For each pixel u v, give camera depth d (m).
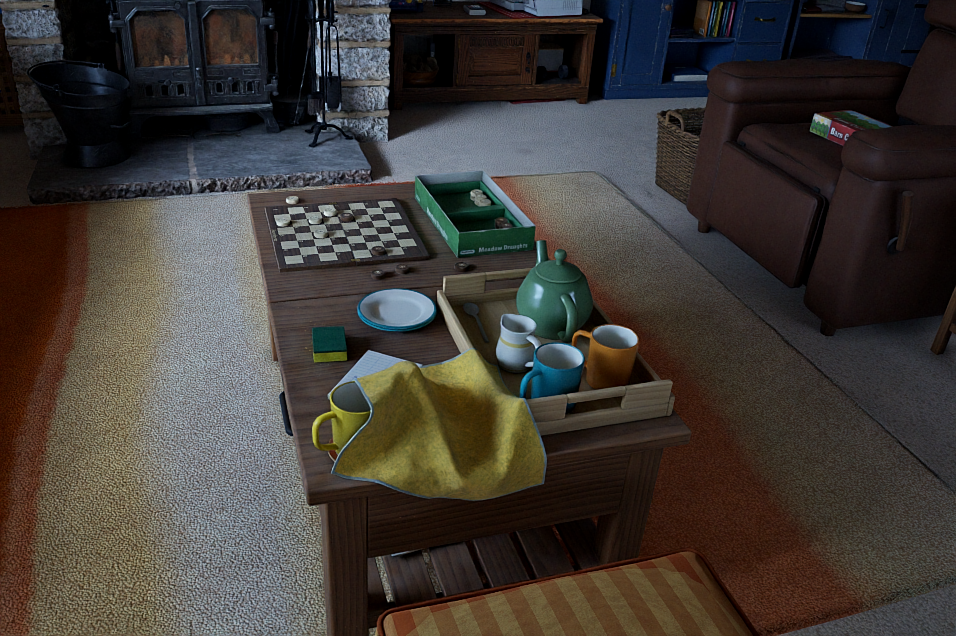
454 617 1.069
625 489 1.415
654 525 1.792
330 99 3.571
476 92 4.269
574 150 3.839
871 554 1.753
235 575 1.608
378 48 3.566
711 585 1.144
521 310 1.532
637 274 2.796
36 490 1.768
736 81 2.764
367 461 1.227
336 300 1.643
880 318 2.477
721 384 2.269
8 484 1.778
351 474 1.212
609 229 3.091
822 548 1.761
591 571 1.168
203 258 2.712
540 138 3.955
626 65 4.500
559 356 1.380
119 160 3.237
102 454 1.879
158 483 1.813
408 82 4.192
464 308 1.620
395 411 1.244
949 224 2.362
